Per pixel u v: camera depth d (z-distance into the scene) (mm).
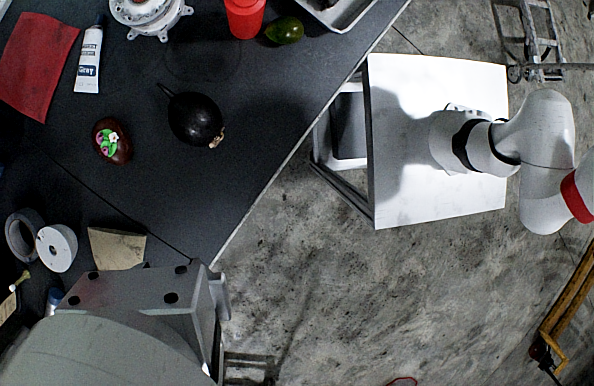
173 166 564
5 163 500
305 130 579
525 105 430
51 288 571
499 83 738
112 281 136
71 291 125
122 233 565
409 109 726
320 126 1429
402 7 538
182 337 117
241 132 565
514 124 465
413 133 743
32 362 56
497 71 728
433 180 781
